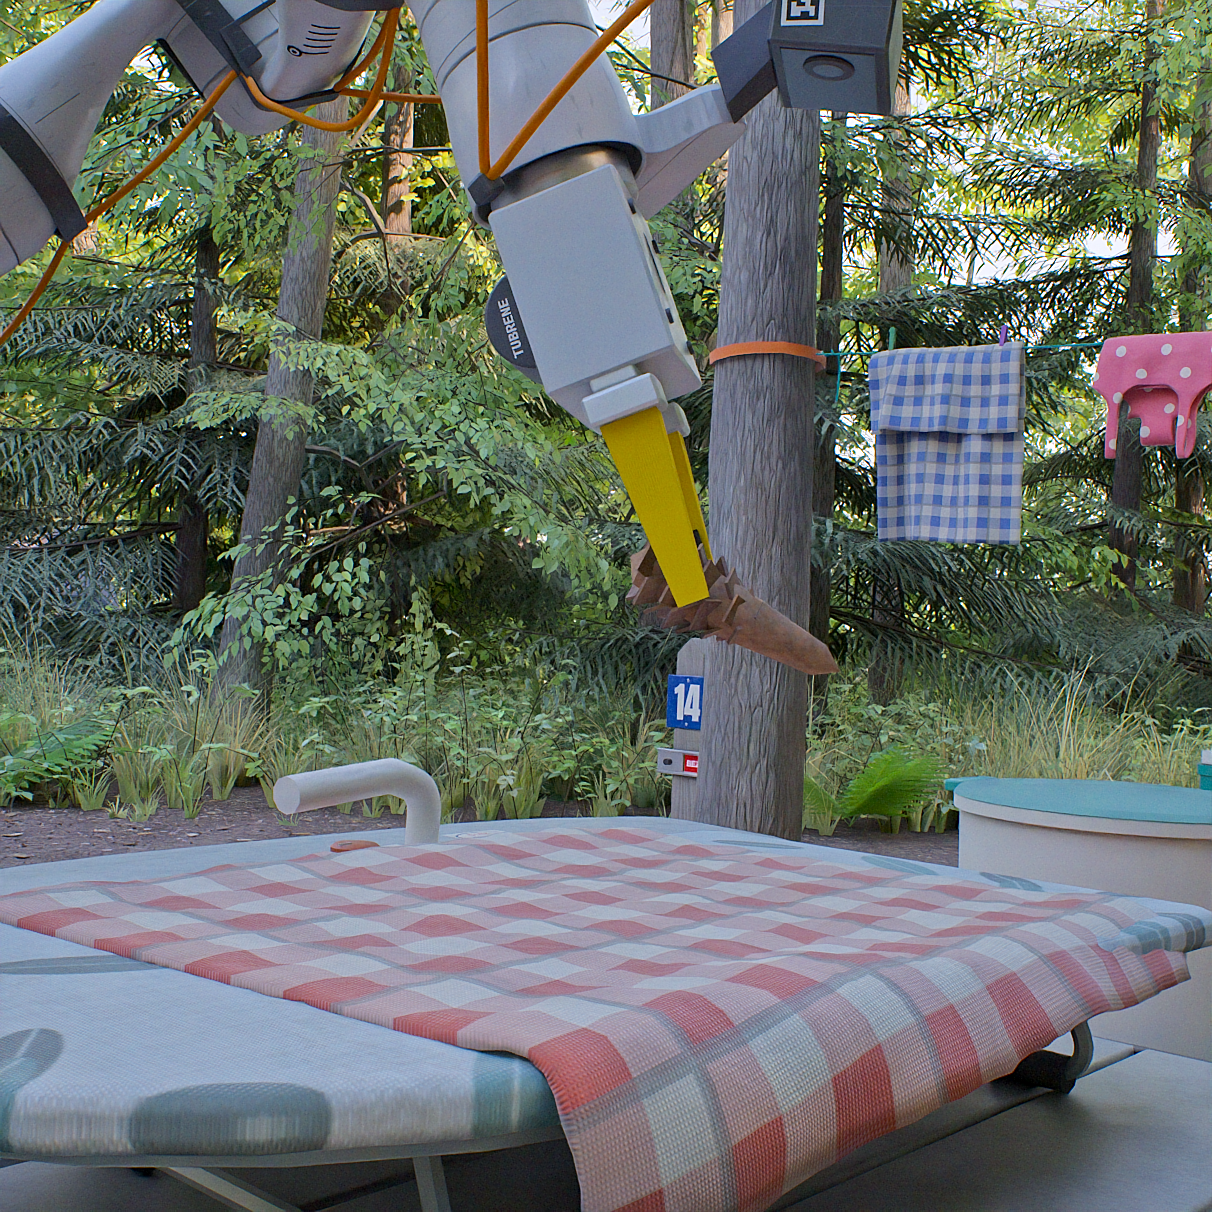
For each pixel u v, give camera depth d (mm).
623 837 764
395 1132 357
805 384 3468
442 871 641
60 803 6970
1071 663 11198
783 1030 426
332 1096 353
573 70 557
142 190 6920
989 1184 533
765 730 3402
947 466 3253
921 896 636
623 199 579
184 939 491
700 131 621
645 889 630
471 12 599
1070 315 12725
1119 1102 638
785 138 3442
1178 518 12399
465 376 8672
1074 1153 571
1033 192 12234
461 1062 376
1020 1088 651
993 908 618
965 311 8075
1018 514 3137
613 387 576
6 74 842
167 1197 488
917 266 9463
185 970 458
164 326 11273
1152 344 2929
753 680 3411
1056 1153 570
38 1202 479
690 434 8930
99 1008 413
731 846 766
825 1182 530
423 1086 361
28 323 10068
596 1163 370
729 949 509
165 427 9868
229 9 876
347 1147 354
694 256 8146
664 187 665
